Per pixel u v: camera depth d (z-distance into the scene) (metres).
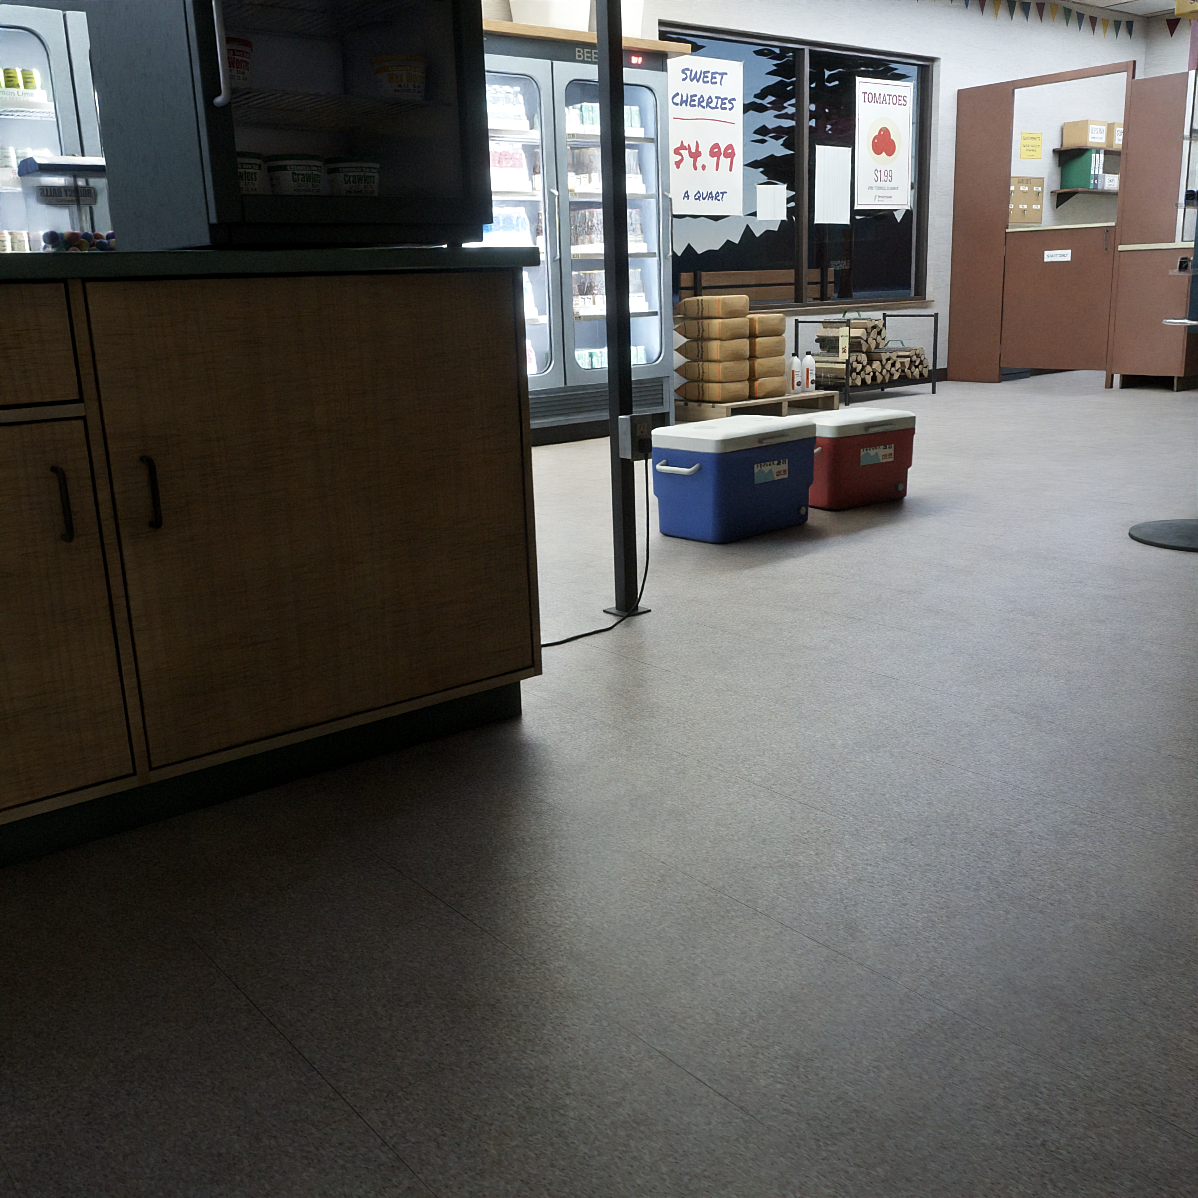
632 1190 1.143
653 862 1.786
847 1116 1.233
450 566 2.194
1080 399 7.710
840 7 7.909
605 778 2.093
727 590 3.320
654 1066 1.323
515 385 2.214
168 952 1.587
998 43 9.006
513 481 2.249
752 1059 1.328
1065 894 1.653
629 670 2.669
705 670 2.650
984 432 6.324
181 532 1.871
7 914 1.701
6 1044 1.403
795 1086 1.282
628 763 2.155
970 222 8.906
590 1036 1.379
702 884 1.716
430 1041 1.380
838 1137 1.204
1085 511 4.210
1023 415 6.987
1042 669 2.578
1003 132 8.571
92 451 1.767
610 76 2.792
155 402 1.812
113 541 1.809
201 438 1.865
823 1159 1.175
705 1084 1.290
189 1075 1.335
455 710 2.318
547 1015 1.422
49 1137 1.244
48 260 1.658
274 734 2.032
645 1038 1.372
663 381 6.845
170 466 1.843
